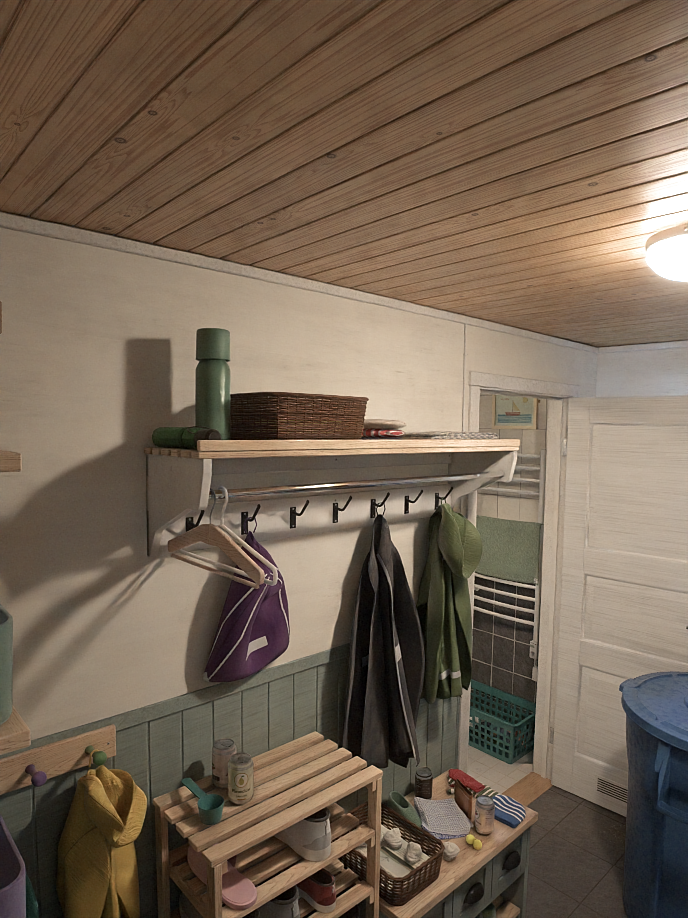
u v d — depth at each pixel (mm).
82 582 1388
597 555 2834
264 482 1726
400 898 1680
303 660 1852
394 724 1994
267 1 606
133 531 1467
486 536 3546
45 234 1280
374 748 1961
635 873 2104
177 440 1370
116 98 795
